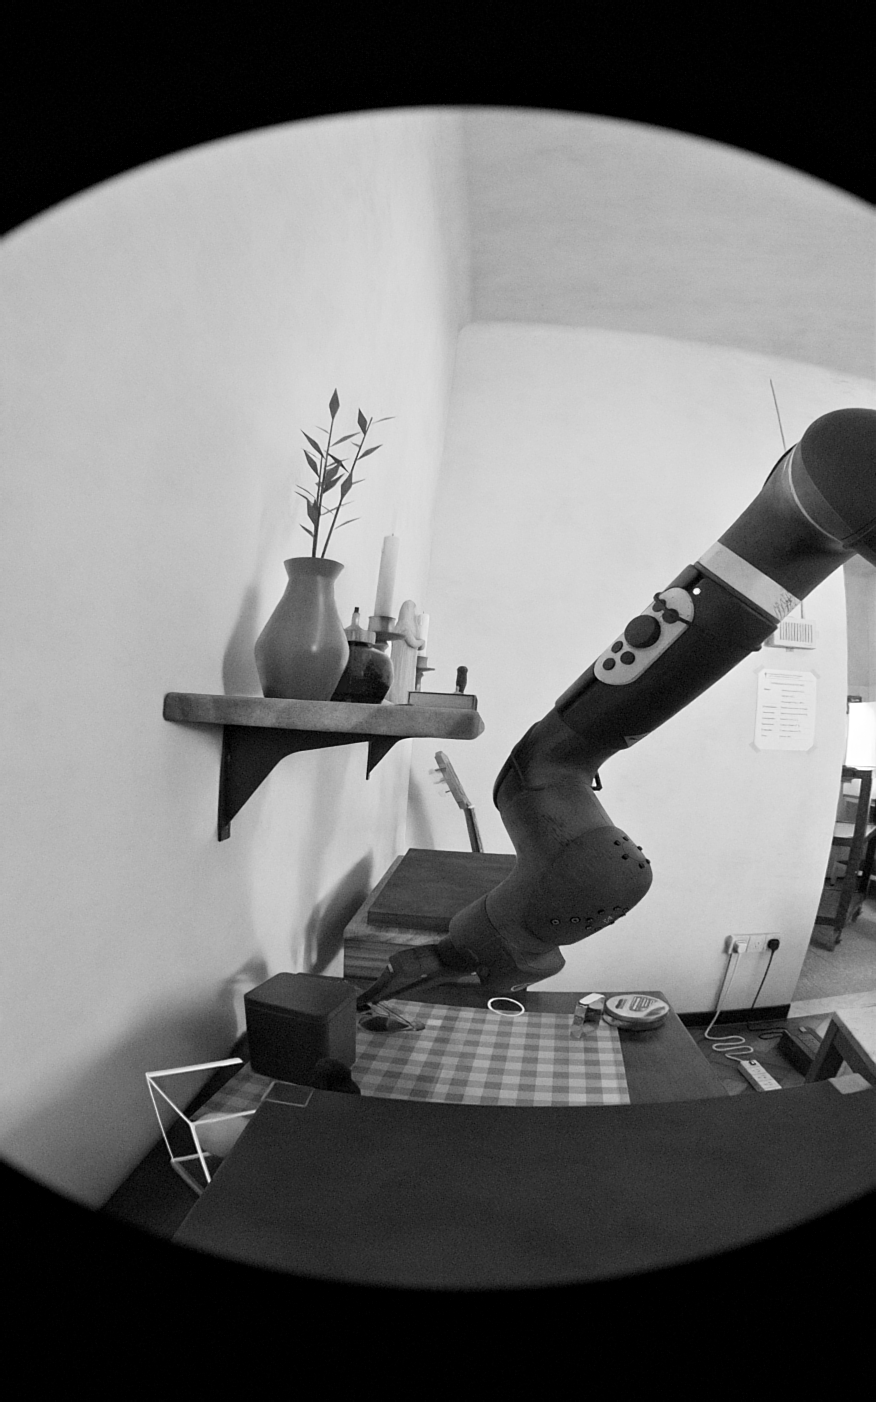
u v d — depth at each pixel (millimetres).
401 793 1728
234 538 483
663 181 1000
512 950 490
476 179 1087
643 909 1832
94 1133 239
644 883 468
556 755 548
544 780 545
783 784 1842
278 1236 119
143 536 343
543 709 1883
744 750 1854
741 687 1867
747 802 1843
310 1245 116
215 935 487
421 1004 651
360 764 1119
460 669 1259
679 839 1843
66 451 247
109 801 333
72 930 282
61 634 278
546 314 1853
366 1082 454
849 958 2330
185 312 304
